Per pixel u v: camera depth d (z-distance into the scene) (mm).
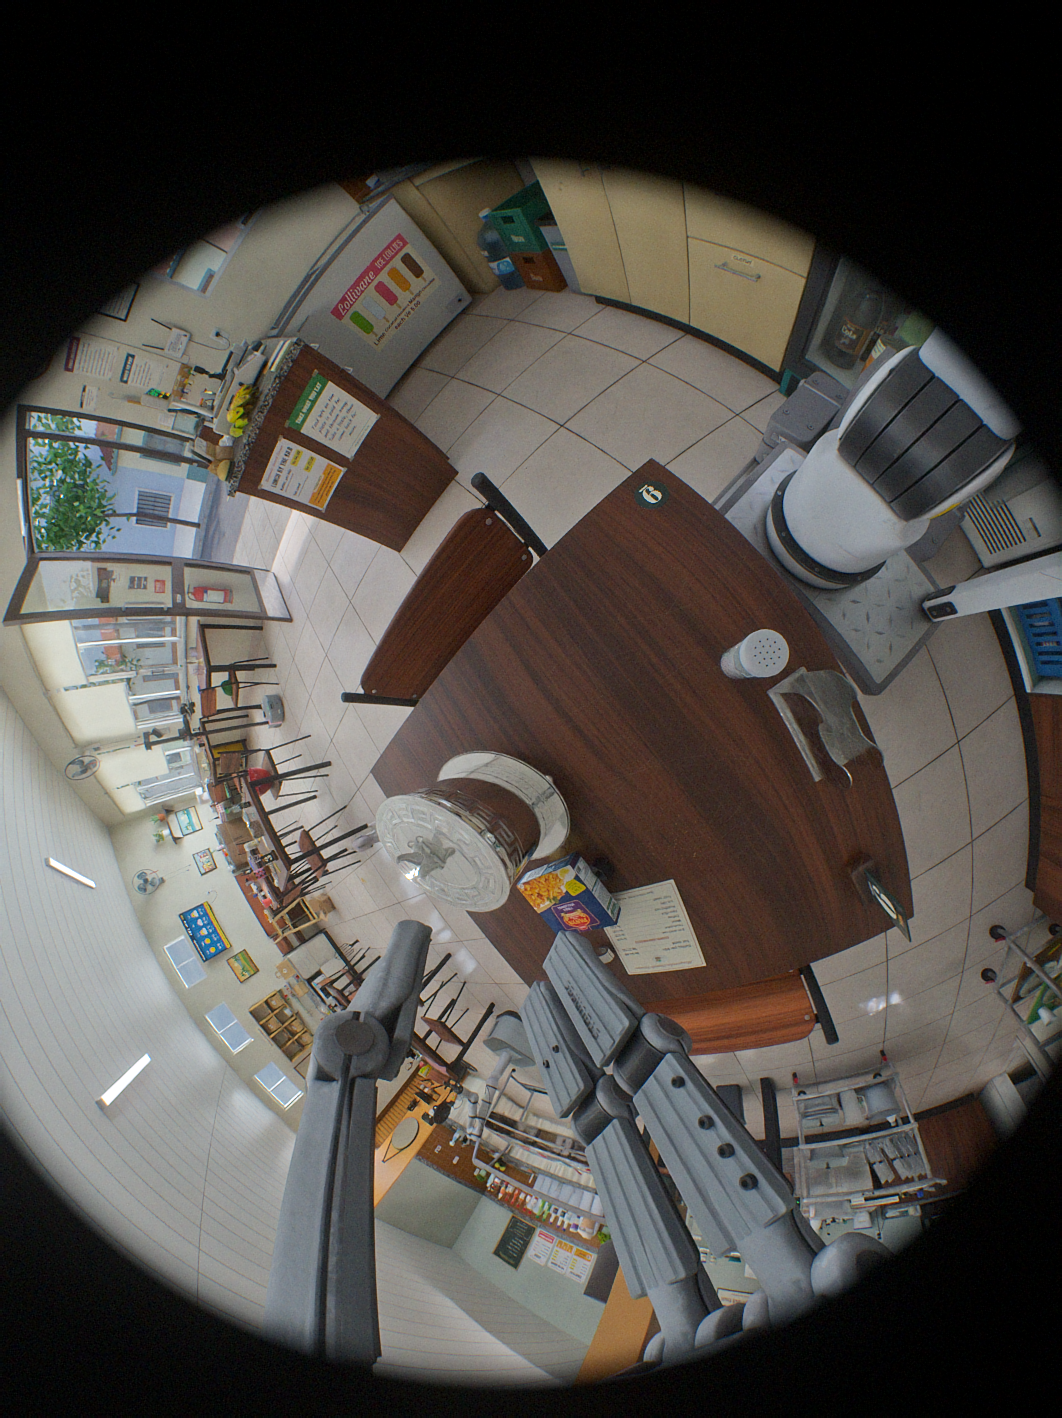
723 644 249
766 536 213
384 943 2816
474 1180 2041
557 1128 2586
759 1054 979
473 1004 2273
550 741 386
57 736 988
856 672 206
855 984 651
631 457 654
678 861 340
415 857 277
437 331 575
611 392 553
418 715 494
